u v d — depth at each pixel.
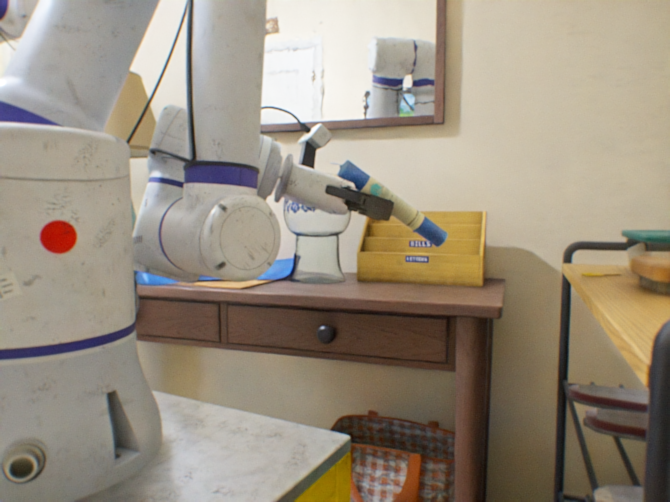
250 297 1.025
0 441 0.387
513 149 1.215
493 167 1.232
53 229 0.399
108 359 0.440
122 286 0.455
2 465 0.384
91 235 0.421
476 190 1.248
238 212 0.573
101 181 0.427
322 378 1.416
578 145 1.171
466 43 1.228
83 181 0.414
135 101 1.298
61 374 0.409
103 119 0.640
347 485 0.514
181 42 1.469
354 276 1.252
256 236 0.590
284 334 1.050
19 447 0.385
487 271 1.256
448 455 1.212
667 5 1.095
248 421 0.550
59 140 0.398
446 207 1.274
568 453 1.231
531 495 1.266
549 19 1.168
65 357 0.411
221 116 0.588
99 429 0.421
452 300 0.931
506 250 1.238
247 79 0.598
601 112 1.151
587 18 1.144
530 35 1.183
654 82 1.114
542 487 1.256
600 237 1.172
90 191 0.418
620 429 0.674
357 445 1.128
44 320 0.400
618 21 1.126
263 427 0.535
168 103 1.499
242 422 0.548
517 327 1.244
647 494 0.313
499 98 1.215
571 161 1.178
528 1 1.179
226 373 1.511
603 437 1.204
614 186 1.154
